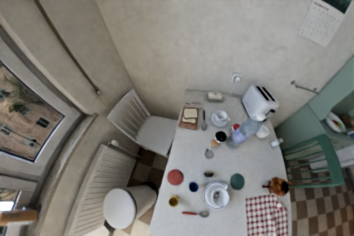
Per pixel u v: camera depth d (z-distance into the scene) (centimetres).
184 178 41.9
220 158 44.7
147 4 33.4
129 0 31.1
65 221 25.8
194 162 46.2
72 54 31.5
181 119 63.7
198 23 38.8
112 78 67.8
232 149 46.1
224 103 68.4
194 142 53.2
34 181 20.4
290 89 45.3
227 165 41.6
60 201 27.8
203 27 40.0
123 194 50.6
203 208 31.6
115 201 47.1
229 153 45.2
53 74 26.3
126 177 88.0
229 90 72.8
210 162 44.6
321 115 28.6
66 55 29.5
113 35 52.2
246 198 29.4
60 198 28.4
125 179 85.7
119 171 77.2
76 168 43.1
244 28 32.3
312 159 55.5
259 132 44.2
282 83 45.9
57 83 30.3
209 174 37.3
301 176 57.7
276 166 33.2
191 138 55.1
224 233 22.5
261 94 44.2
